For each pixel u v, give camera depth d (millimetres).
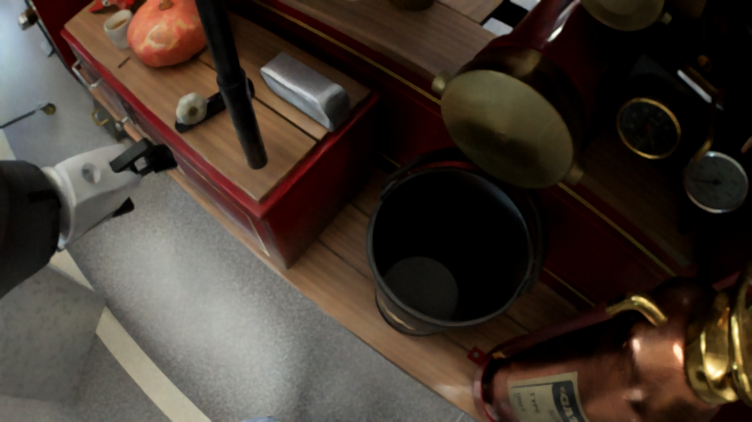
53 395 953
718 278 411
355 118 657
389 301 578
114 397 1109
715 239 471
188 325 1252
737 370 193
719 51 523
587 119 432
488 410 715
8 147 1495
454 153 588
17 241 217
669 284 340
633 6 296
